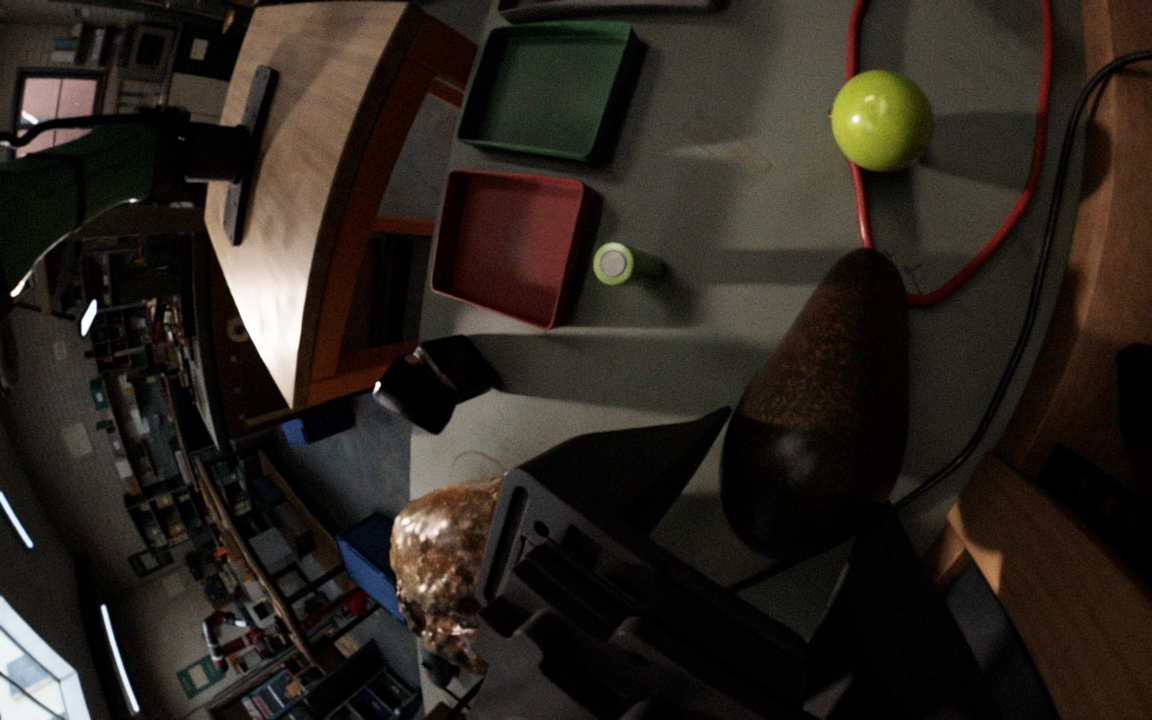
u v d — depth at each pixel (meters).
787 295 0.131
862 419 0.076
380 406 1.717
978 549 0.080
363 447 1.908
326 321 0.266
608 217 0.158
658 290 0.156
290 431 1.730
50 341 1.419
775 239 0.128
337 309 0.269
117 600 2.147
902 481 0.119
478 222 0.190
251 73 0.251
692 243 0.144
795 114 0.110
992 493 0.084
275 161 0.231
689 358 0.156
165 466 2.926
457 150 0.188
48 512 1.425
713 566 0.171
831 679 0.058
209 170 0.223
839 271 0.100
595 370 0.179
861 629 0.061
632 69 0.134
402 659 2.770
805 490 0.080
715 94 0.123
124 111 1.387
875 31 0.081
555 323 0.170
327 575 1.820
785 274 0.130
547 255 0.175
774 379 0.099
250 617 2.881
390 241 1.239
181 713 1.639
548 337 0.187
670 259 0.150
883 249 0.108
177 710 1.636
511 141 0.169
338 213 0.211
